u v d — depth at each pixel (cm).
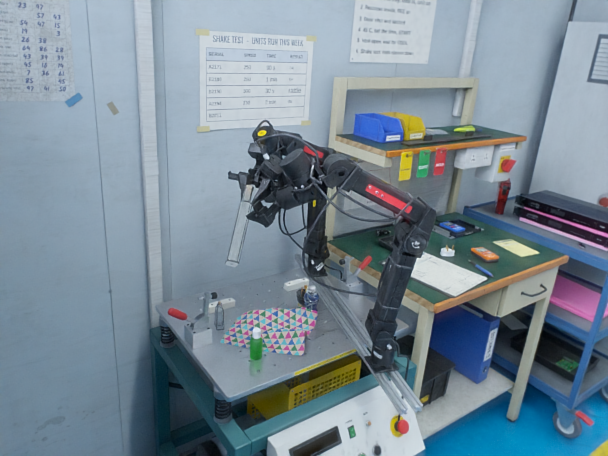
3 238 136.0
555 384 226.7
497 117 248.4
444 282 169.5
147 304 168.4
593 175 248.3
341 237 212.0
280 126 176.0
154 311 167.7
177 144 156.1
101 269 155.0
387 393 125.1
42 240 142.1
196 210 167.6
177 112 152.8
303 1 165.3
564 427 222.2
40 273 144.7
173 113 152.1
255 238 185.8
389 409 143.9
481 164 195.9
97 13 131.5
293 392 153.7
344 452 133.0
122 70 139.7
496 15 223.1
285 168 108.7
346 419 135.9
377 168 204.2
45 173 136.8
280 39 164.7
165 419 176.8
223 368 131.3
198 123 157.9
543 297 200.8
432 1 197.7
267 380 128.0
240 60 158.9
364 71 189.9
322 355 139.3
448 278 172.6
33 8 122.9
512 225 225.6
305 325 152.3
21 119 129.3
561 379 230.4
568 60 249.4
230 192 173.0
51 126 133.9
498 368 268.2
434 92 216.1
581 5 259.0
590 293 235.3
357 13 178.8
